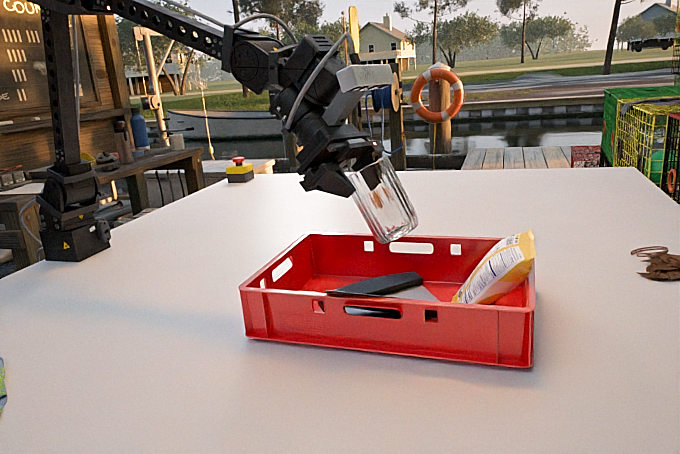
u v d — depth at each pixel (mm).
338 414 532
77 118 1063
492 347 588
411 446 479
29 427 552
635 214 1083
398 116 5839
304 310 657
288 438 503
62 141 1003
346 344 648
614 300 723
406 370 598
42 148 2850
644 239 940
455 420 509
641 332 637
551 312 704
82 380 633
